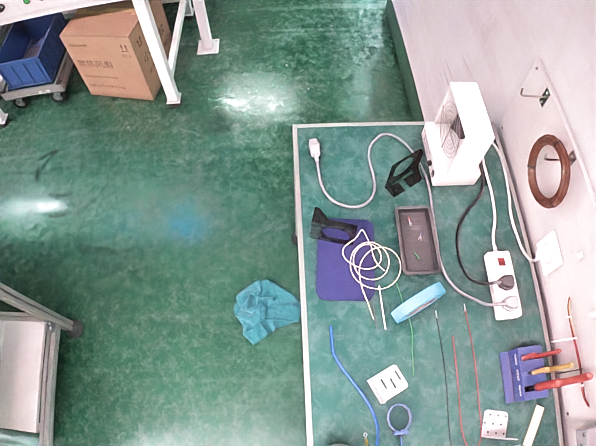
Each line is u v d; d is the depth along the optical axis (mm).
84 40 1886
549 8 878
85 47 1931
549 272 968
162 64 1940
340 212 1110
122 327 1745
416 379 935
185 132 2154
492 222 1094
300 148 1193
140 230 1931
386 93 2245
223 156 2089
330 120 2171
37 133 2186
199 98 2246
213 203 1983
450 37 1551
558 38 865
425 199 1124
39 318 1483
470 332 976
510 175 1188
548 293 980
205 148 2110
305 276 1041
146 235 1920
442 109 1099
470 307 1001
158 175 2050
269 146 2109
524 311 992
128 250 1890
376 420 894
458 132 1061
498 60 1189
